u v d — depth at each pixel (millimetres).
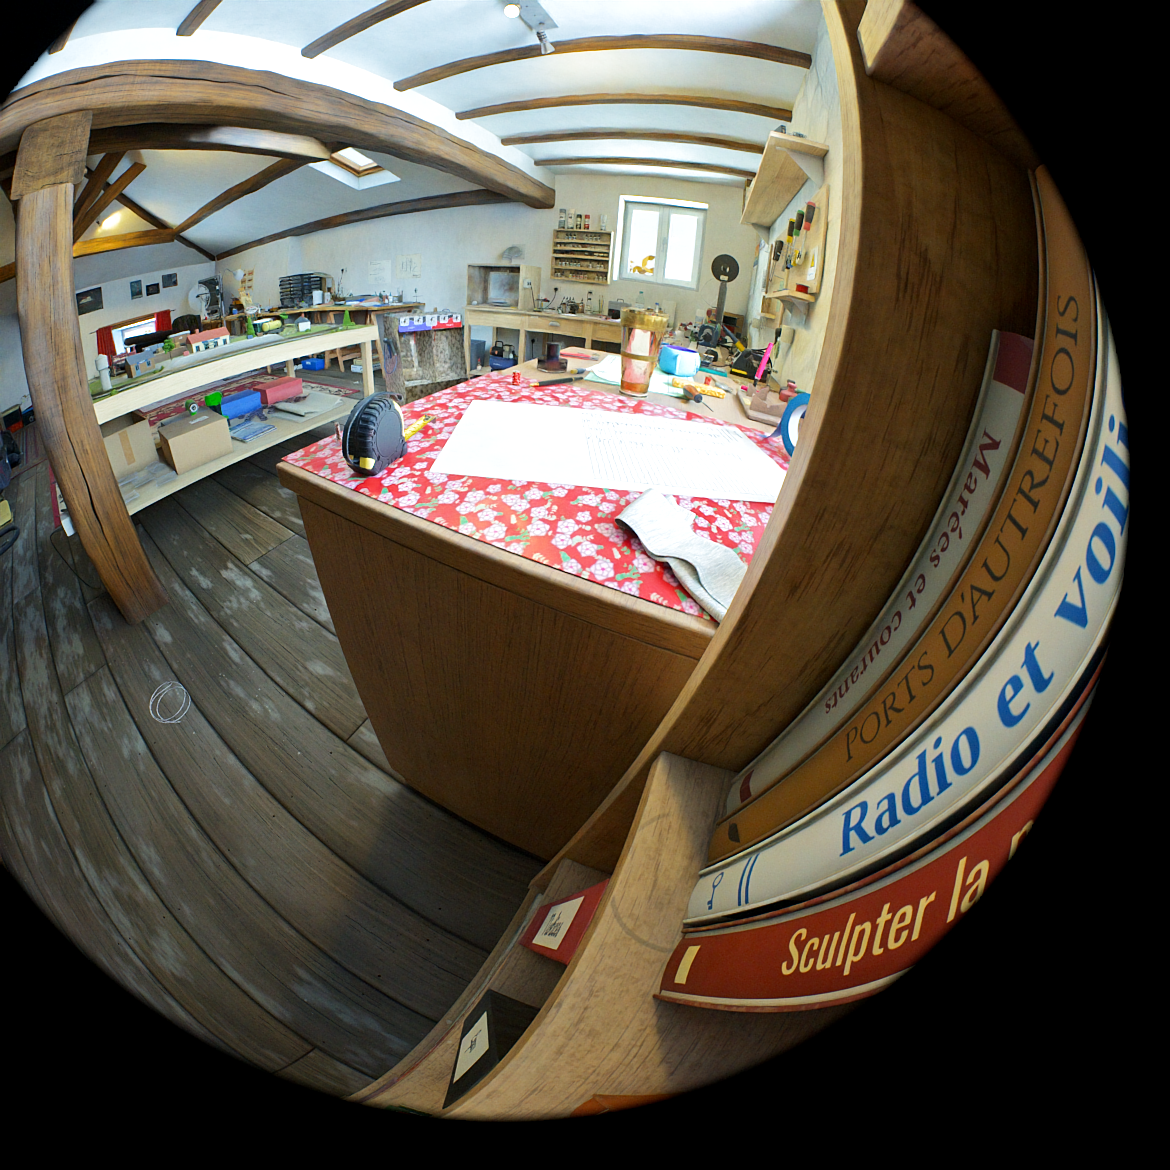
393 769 740
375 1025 234
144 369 1278
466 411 562
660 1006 56
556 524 322
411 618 378
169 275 5132
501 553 288
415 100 1473
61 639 842
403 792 767
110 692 768
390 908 507
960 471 64
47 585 1031
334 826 659
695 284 3121
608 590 257
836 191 659
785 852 71
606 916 104
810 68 603
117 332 4736
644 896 110
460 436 477
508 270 3391
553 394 666
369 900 515
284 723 878
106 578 918
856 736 74
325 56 949
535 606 284
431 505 339
